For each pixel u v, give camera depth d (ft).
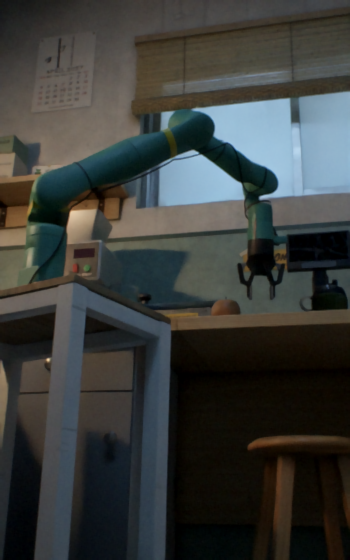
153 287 7.786
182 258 7.830
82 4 9.563
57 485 3.554
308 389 6.891
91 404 5.689
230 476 6.767
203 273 7.705
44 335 5.118
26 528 5.448
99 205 8.265
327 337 5.735
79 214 7.171
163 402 4.528
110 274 7.101
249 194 6.336
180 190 8.591
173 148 5.418
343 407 6.751
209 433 6.964
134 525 5.469
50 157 8.760
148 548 4.186
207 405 7.070
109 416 5.617
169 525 6.571
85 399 5.717
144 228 8.083
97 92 8.955
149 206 8.565
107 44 9.203
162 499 4.328
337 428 6.694
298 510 6.512
